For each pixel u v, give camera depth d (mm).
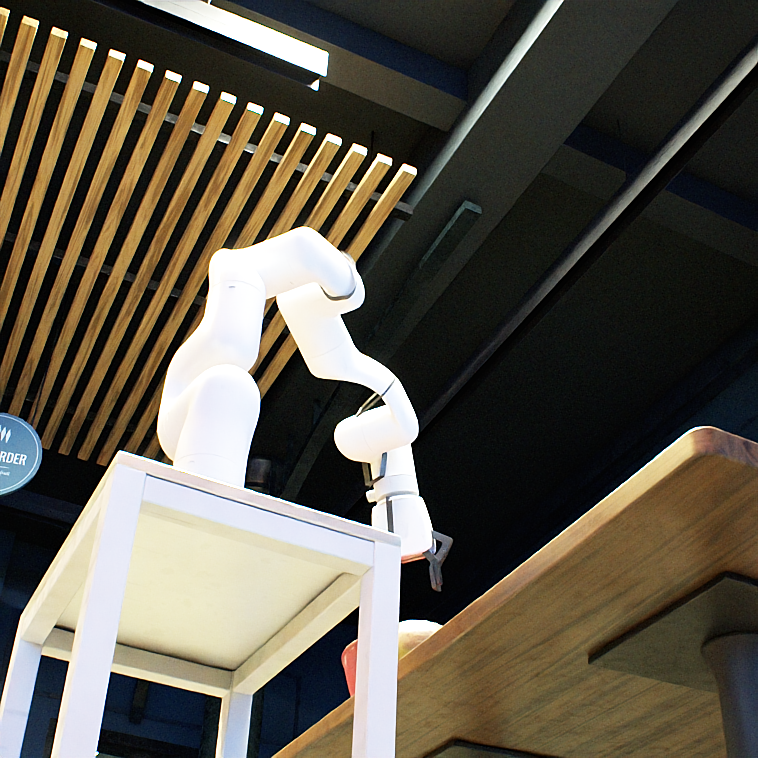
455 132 3452
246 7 3177
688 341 4562
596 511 1118
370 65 3328
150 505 1121
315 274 1676
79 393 4971
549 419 5026
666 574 1175
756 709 1219
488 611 1262
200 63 3526
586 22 3019
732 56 3437
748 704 1223
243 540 1172
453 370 4761
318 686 6470
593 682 1415
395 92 3407
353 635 6770
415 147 3787
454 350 4654
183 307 3904
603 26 3027
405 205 3568
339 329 1816
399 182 3411
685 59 3455
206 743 4080
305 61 3013
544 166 3448
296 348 4070
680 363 4679
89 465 5447
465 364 4148
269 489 4664
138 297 3867
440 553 1858
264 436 4667
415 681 1424
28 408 5076
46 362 4796
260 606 1368
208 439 1422
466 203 3506
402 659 1434
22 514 4992
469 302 4413
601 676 1399
